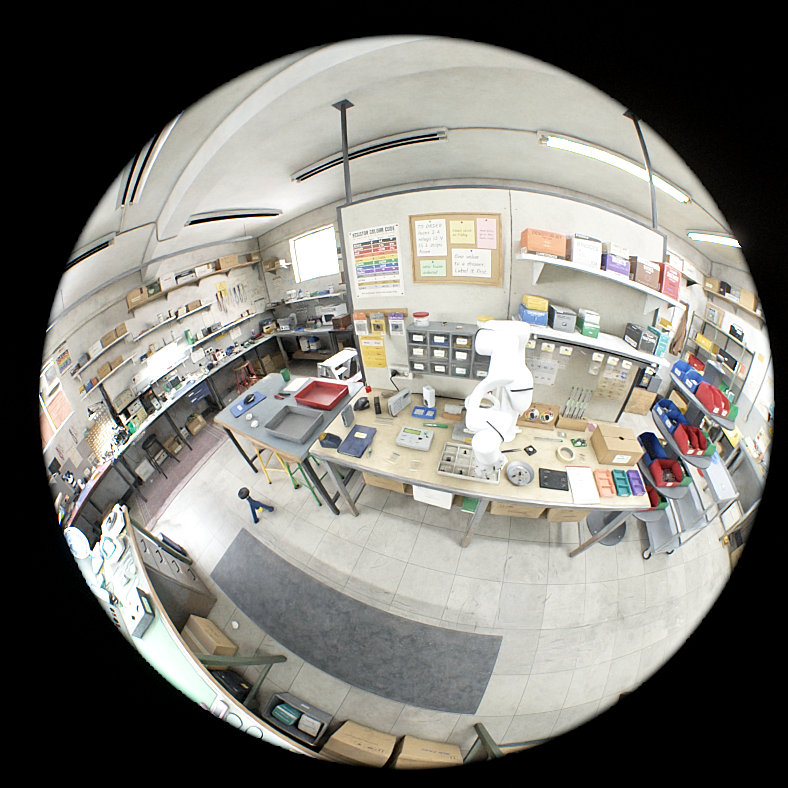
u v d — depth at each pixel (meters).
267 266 3.033
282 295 3.581
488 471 0.709
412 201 0.769
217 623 0.607
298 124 0.470
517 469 0.879
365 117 0.561
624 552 0.865
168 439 2.031
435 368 1.107
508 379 0.613
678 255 0.859
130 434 1.209
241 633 0.622
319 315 3.596
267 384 1.827
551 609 0.769
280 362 4.030
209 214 1.120
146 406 1.684
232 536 1.280
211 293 2.464
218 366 2.492
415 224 0.835
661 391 2.040
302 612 0.885
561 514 1.048
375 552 1.299
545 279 0.794
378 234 0.918
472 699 0.371
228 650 0.428
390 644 0.754
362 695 0.431
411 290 1.061
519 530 1.312
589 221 0.528
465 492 0.826
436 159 1.267
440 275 0.960
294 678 0.452
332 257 6.331
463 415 1.219
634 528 0.976
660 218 0.687
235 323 2.939
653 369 0.598
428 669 0.599
